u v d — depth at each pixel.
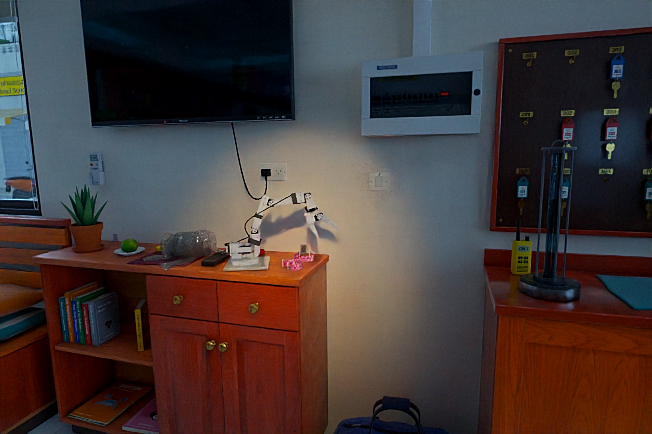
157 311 1.540
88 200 1.706
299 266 1.446
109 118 1.782
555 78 1.329
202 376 1.531
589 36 1.277
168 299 1.517
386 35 1.479
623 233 1.332
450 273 1.543
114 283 2.011
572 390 1.099
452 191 1.495
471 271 1.519
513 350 1.120
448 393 1.616
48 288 1.734
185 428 1.591
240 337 1.451
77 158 1.972
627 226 1.334
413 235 1.561
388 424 1.561
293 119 1.545
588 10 1.291
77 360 1.884
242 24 1.542
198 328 1.498
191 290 1.481
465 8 1.391
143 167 1.869
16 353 1.792
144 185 1.882
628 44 1.258
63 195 2.033
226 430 1.533
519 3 1.343
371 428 1.451
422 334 1.610
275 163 1.671
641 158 1.294
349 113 1.560
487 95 1.413
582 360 1.080
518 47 1.346
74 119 1.941
